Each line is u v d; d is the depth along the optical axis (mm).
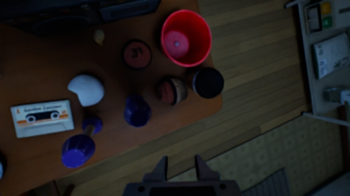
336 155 1771
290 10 1387
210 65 477
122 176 1144
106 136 418
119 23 397
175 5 430
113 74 406
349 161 1757
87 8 278
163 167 209
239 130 1378
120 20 397
